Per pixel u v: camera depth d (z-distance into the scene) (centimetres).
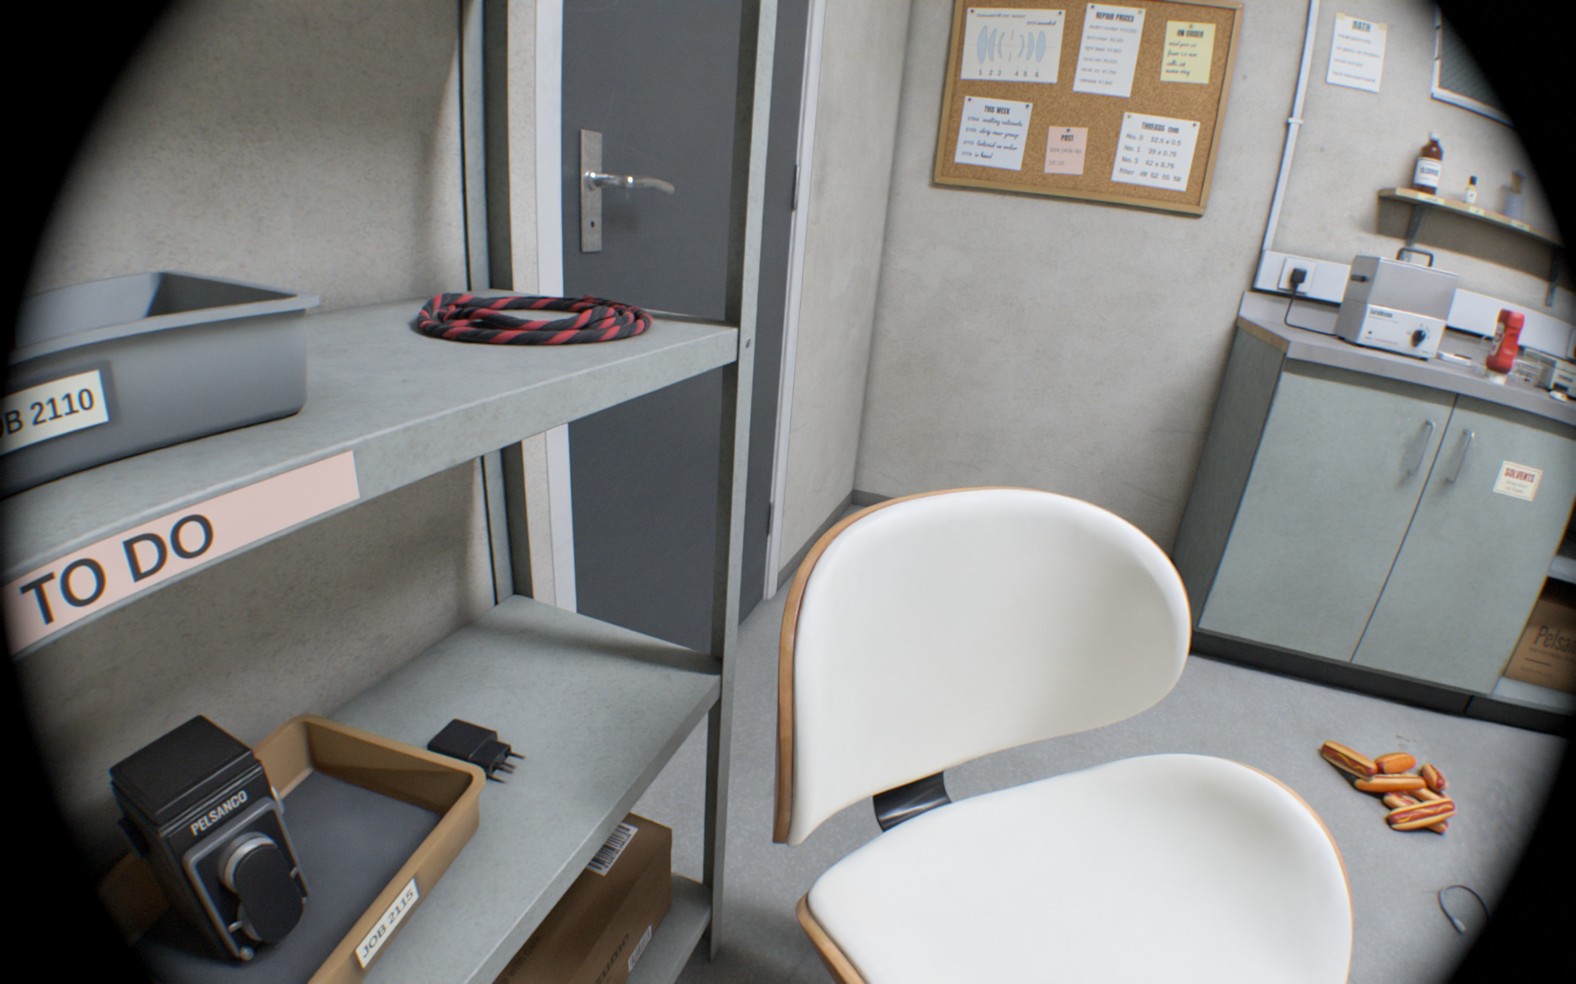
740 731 143.5
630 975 81.8
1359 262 157.6
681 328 59.7
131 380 23.8
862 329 223.7
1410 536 149.6
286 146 49.9
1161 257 198.2
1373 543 153.4
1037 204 205.6
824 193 165.2
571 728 67.3
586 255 91.3
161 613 48.2
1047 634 75.8
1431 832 124.6
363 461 29.4
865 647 64.3
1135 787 73.5
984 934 60.9
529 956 68.2
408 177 61.6
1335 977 52.6
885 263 227.6
